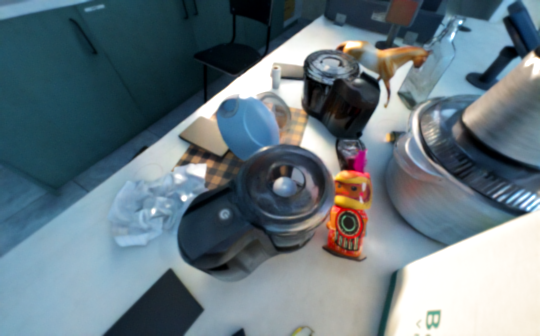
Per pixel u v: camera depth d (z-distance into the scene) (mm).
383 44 773
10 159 1024
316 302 274
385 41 791
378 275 298
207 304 267
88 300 264
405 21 661
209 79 2032
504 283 138
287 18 2922
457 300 166
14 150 1023
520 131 217
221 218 220
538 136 210
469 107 275
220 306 266
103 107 1265
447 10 1666
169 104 1669
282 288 282
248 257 249
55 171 1191
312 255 310
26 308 258
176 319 249
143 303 257
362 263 307
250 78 594
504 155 232
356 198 288
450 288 179
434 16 735
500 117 228
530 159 223
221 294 274
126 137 1526
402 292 249
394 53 468
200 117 466
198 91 1968
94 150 1318
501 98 228
